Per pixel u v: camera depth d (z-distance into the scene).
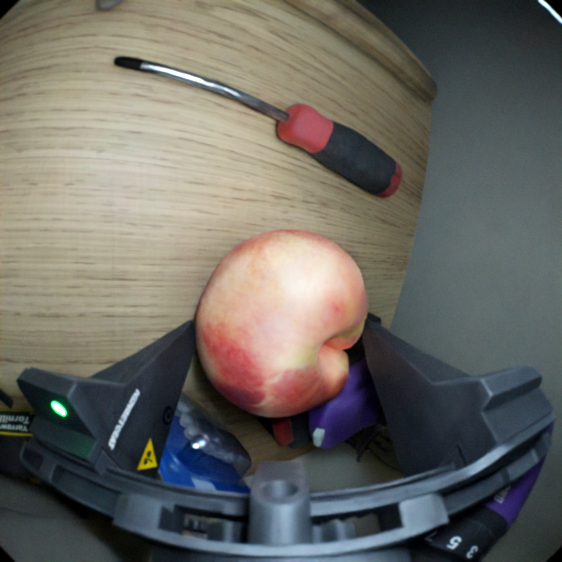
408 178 0.236
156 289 0.137
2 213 0.072
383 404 0.100
